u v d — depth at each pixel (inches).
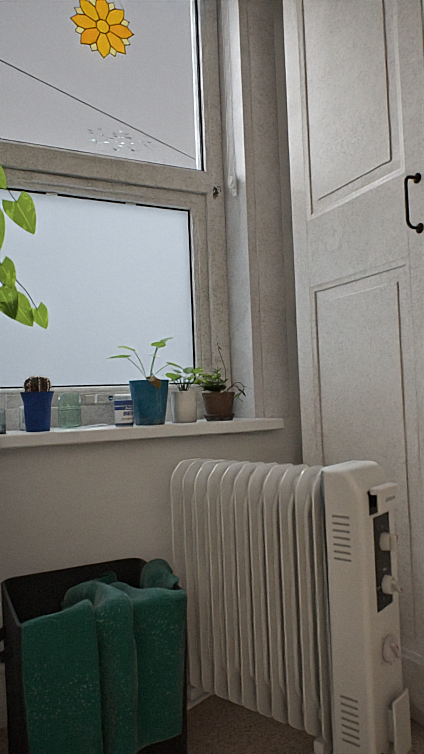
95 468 58.54
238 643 48.51
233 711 54.00
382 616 41.21
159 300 69.92
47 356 63.59
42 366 63.29
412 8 47.29
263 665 46.47
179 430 59.50
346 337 55.95
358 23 53.60
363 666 39.64
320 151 59.15
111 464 59.31
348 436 55.95
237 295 70.06
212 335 71.15
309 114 60.93
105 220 67.38
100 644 40.08
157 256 70.10
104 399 63.42
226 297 72.00
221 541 49.81
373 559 40.58
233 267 70.86
